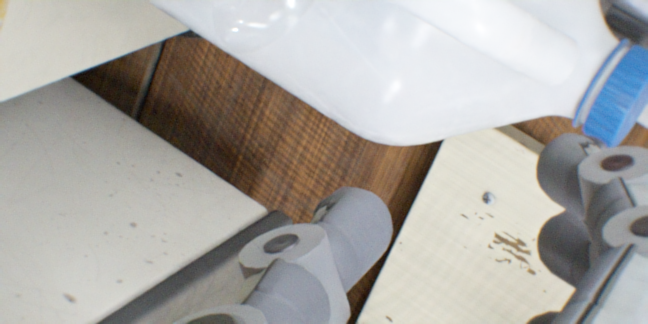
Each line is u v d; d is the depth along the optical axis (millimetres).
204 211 795
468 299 810
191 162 834
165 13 763
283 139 867
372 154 837
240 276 786
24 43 654
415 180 828
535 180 764
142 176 802
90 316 681
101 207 762
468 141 778
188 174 822
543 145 773
